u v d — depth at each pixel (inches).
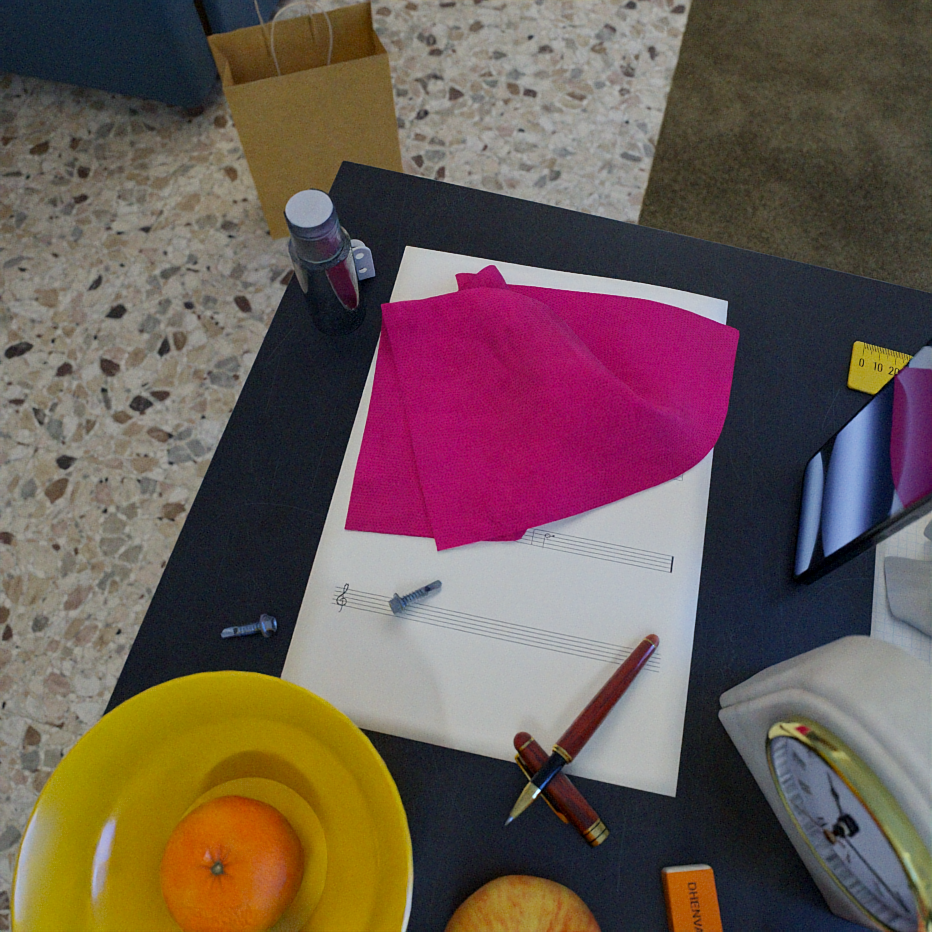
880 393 14.46
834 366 18.89
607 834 14.72
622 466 17.47
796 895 14.69
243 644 16.54
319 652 16.42
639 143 60.53
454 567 17.06
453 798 15.40
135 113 62.17
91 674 45.96
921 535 17.29
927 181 58.43
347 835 14.60
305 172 52.29
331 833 14.85
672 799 15.35
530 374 17.73
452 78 63.20
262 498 17.75
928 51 63.51
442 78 63.21
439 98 62.40
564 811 14.93
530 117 61.58
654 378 18.60
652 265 20.00
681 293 19.56
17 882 12.74
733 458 18.02
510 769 15.59
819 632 16.53
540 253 20.15
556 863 14.95
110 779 14.27
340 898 14.27
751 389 18.67
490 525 17.25
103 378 53.27
